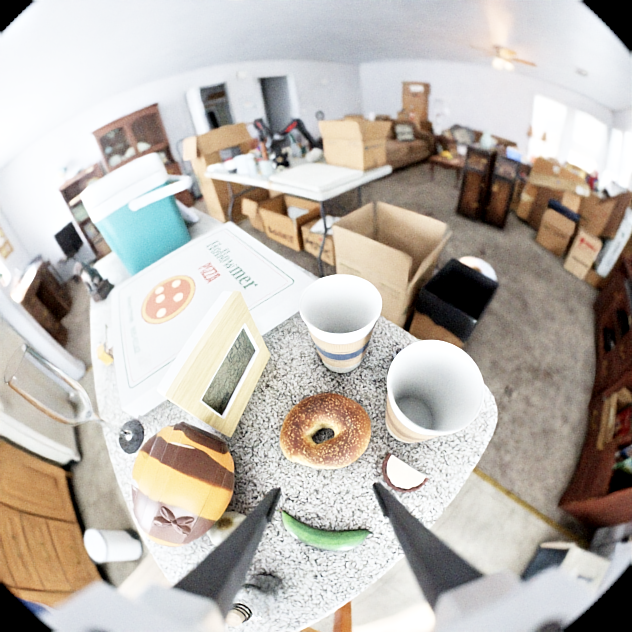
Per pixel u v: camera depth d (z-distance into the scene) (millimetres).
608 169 1464
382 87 4381
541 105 2023
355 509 199
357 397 293
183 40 1265
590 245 1197
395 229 1383
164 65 1776
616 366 602
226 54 2209
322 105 4521
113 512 753
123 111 2214
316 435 266
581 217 1559
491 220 2082
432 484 202
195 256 506
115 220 460
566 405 824
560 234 1557
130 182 442
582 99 1147
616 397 522
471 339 1294
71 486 801
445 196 2744
